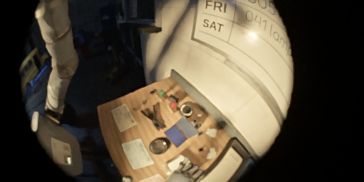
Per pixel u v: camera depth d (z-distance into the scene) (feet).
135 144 0.856
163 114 1.293
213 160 0.471
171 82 1.892
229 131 0.739
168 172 0.317
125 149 0.764
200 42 1.007
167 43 1.801
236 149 0.405
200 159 0.572
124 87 5.479
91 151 0.908
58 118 0.418
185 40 1.311
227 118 0.881
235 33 0.503
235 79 0.713
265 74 0.256
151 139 0.945
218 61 0.901
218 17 0.594
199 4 0.700
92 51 11.378
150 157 0.699
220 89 0.979
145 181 0.323
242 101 0.623
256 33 0.256
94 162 1.142
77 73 6.593
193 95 1.482
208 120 1.111
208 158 0.513
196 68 1.328
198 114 1.240
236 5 0.303
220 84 0.963
